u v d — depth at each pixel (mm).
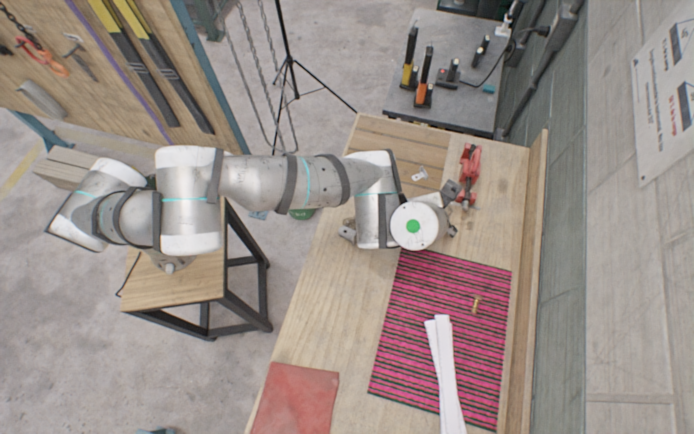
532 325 873
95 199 766
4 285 1943
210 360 1776
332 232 1089
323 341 955
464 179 1124
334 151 2305
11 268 1984
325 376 911
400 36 2758
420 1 2934
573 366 682
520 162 1192
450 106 1426
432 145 1220
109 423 1662
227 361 1773
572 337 709
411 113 1412
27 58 1459
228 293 1208
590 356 637
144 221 645
